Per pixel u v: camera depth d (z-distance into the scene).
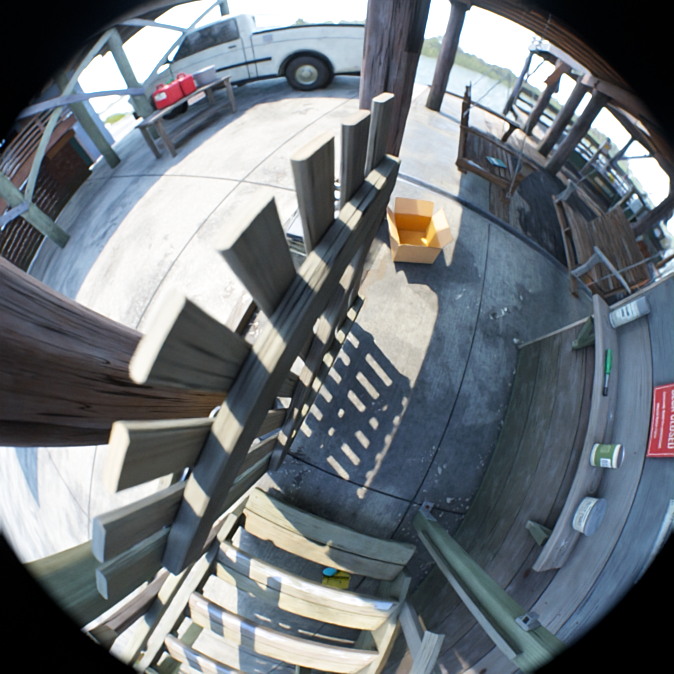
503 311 1.341
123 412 0.248
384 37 0.345
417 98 2.450
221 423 0.236
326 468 1.094
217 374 0.211
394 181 0.404
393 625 0.470
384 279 1.385
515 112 3.379
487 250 1.490
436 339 1.284
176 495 0.197
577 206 1.880
